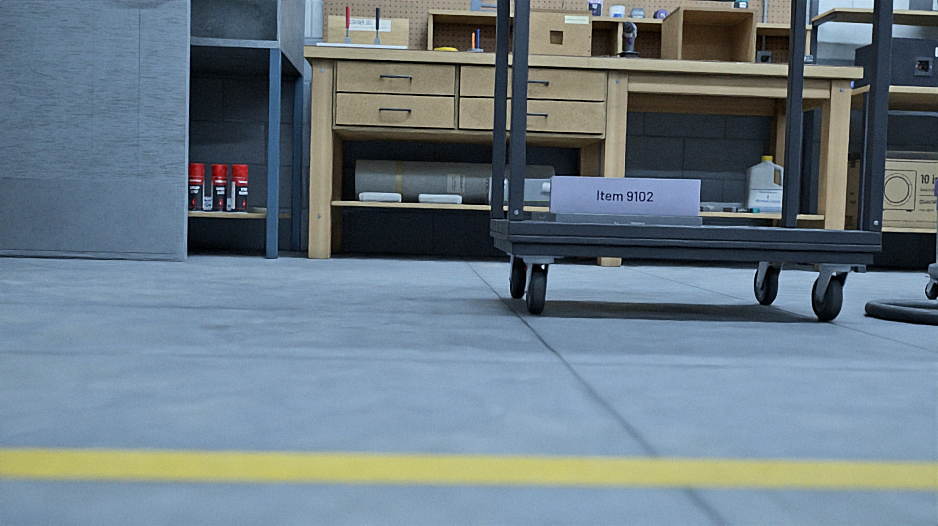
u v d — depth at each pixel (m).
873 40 1.854
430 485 0.691
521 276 2.200
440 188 4.122
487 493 0.675
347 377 1.125
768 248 1.845
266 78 4.380
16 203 3.269
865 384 1.183
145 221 3.297
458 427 0.880
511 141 1.807
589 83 3.761
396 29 4.134
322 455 0.763
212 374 1.119
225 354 1.273
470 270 3.306
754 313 2.057
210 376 1.105
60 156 3.271
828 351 1.479
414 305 2.013
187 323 1.594
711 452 0.813
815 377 1.226
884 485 0.724
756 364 1.322
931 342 1.633
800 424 0.937
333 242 4.322
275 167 3.634
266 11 4.139
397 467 0.734
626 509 0.647
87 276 2.539
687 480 0.722
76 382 1.045
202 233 4.401
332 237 4.321
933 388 1.168
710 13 3.993
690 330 1.706
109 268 2.873
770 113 4.443
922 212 4.069
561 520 0.620
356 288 2.406
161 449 0.770
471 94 3.737
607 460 0.774
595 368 1.246
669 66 3.758
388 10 4.371
